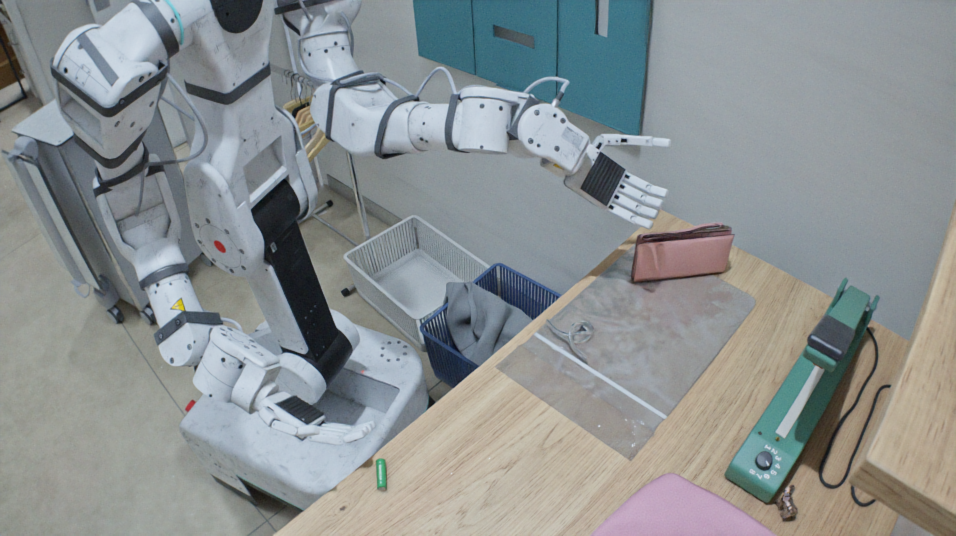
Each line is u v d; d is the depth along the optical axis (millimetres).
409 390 1598
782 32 1082
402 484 900
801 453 883
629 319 1114
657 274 1161
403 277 2455
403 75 2054
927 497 165
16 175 1868
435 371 2064
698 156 1405
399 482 903
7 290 2543
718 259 1150
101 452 1888
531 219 1990
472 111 928
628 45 1333
